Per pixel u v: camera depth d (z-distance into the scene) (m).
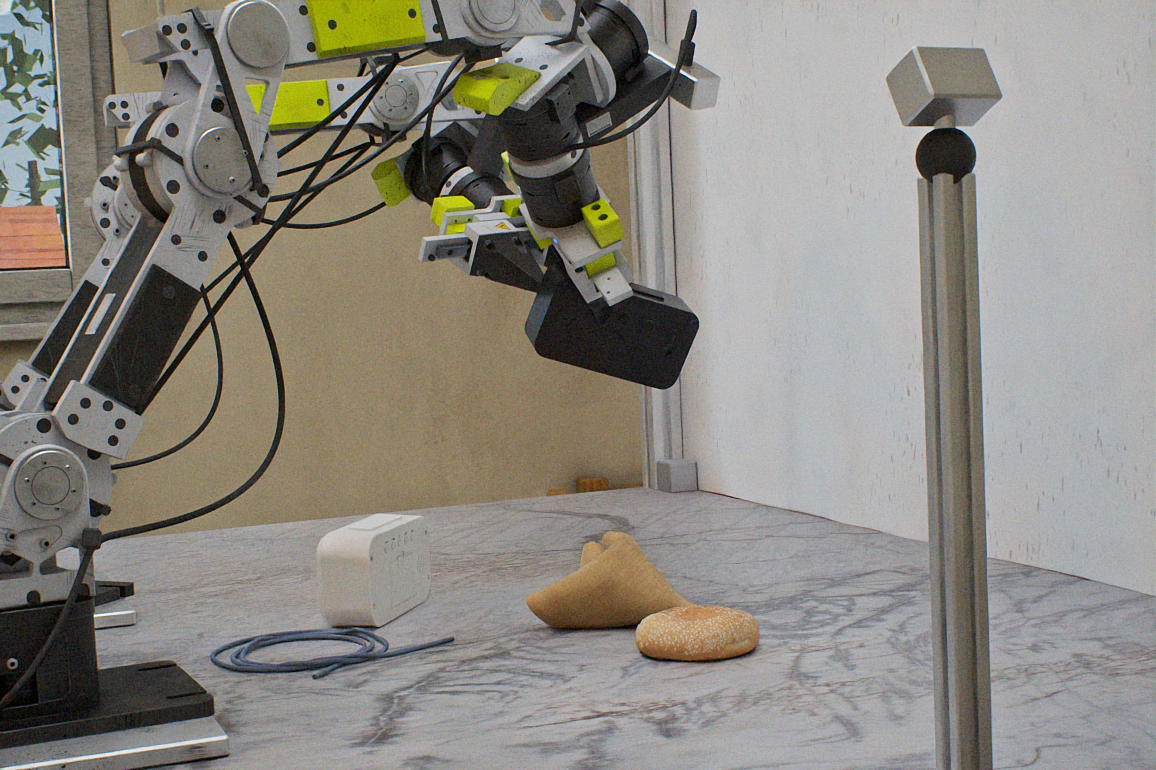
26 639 0.961
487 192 1.429
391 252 3.011
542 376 3.132
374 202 2.994
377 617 1.278
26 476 0.958
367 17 1.087
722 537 1.636
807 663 1.103
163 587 1.503
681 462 1.984
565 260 1.251
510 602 1.358
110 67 2.846
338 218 2.971
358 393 3.000
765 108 1.786
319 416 2.976
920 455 1.554
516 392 3.114
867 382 1.637
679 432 2.024
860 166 1.621
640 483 3.218
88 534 0.977
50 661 0.968
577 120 1.234
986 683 0.766
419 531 1.370
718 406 1.944
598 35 1.215
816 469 1.743
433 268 3.042
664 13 2.000
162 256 1.014
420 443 3.049
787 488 1.800
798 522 1.709
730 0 1.837
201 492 2.904
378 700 1.058
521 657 1.159
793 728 0.949
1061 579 1.345
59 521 0.974
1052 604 1.251
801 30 1.701
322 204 2.959
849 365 1.662
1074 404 1.342
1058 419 1.363
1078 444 1.341
